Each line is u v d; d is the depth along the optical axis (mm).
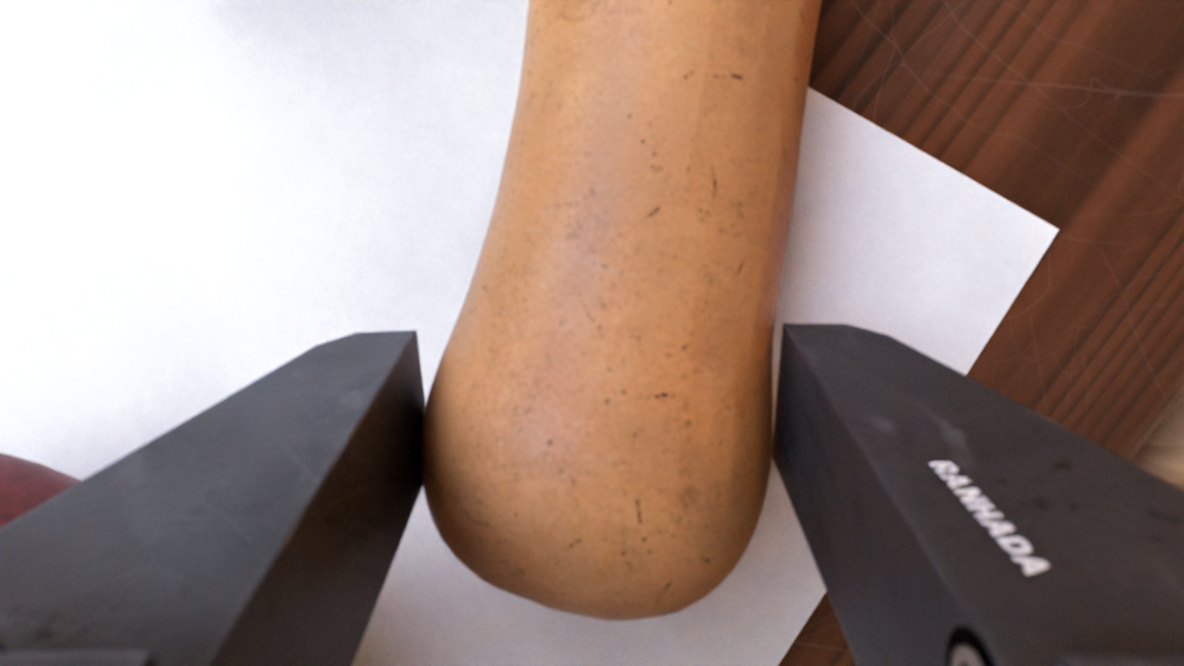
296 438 85
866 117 142
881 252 143
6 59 155
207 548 67
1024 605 56
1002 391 143
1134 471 73
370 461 92
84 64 154
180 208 154
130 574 64
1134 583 58
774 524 148
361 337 114
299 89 150
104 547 67
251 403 94
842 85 142
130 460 82
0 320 159
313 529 73
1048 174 140
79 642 56
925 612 63
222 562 65
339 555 80
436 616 155
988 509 68
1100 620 55
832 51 142
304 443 84
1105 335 141
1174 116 137
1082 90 139
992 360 143
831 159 142
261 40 150
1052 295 141
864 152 142
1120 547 62
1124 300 140
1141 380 141
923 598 64
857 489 80
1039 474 73
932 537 64
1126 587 58
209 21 151
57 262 157
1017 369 143
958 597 57
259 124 151
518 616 154
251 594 61
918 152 141
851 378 94
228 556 65
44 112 155
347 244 152
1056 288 141
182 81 152
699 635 151
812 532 98
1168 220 139
